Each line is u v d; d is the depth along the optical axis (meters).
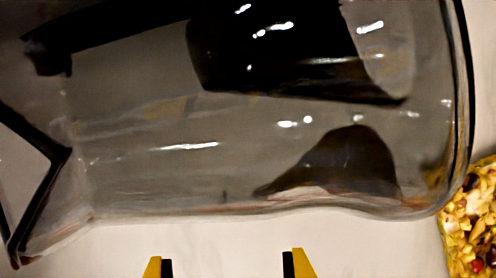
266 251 0.438
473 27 0.436
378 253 0.456
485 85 0.447
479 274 0.467
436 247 0.464
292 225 0.438
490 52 0.442
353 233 0.449
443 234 0.458
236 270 0.436
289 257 0.224
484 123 0.452
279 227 0.436
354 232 0.449
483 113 0.451
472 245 0.461
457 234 0.457
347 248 0.450
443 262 0.468
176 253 0.425
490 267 0.467
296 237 0.440
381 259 0.457
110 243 0.415
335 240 0.447
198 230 0.425
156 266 0.223
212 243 0.429
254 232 0.433
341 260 0.451
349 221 0.446
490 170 0.451
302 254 0.224
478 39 0.439
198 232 0.425
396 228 0.455
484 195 0.455
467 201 0.454
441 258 0.467
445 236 0.457
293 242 0.441
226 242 0.431
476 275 0.467
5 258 0.403
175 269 0.427
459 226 0.456
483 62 0.443
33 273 0.408
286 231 0.438
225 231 0.429
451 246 0.457
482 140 0.455
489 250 0.465
